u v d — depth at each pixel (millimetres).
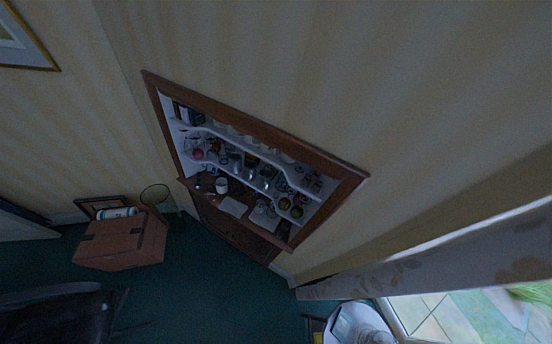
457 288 366
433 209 380
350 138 385
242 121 500
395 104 294
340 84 321
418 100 271
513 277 277
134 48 542
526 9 158
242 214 1024
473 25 187
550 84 181
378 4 220
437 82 243
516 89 200
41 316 620
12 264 1000
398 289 516
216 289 1291
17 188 904
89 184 1086
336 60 297
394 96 287
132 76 663
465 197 318
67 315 650
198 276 1326
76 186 1058
